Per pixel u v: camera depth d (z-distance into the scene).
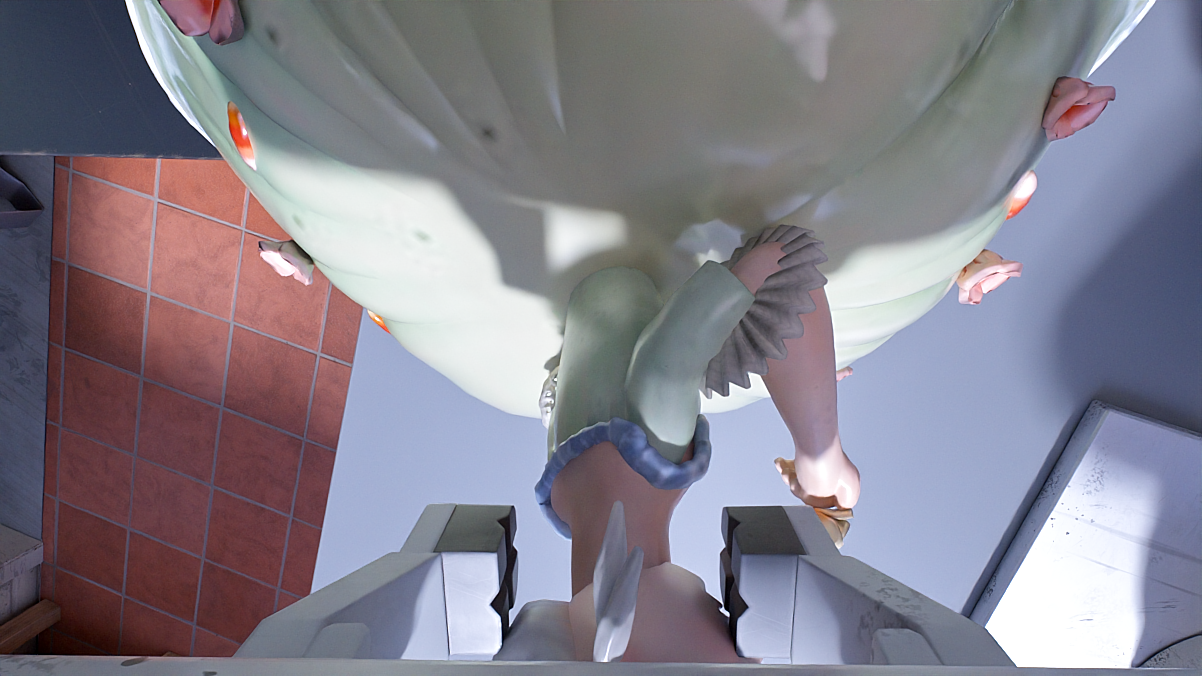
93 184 1.344
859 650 0.084
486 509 0.105
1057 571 0.371
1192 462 0.343
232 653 1.602
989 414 0.373
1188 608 0.362
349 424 0.457
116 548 1.589
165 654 1.626
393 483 0.463
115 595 1.629
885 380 0.380
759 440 0.403
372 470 0.463
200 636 1.608
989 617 0.386
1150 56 0.317
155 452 1.490
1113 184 0.333
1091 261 0.344
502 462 0.442
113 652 1.681
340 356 1.334
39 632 1.633
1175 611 0.364
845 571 0.087
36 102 0.224
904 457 0.389
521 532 0.453
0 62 0.209
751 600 0.094
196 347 1.397
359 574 0.087
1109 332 0.351
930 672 0.059
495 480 0.446
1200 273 0.336
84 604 1.658
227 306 1.355
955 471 0.385
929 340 0.369
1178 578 0.359
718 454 0.411
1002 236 0.349
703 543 0.428
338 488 0.473
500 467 0.443
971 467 0.383
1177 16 0.311
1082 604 0.373
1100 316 0.350
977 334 0.364
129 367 1.443
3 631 1.562
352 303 1.299
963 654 0.071
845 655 0.086
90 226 1.371
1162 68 0.317
